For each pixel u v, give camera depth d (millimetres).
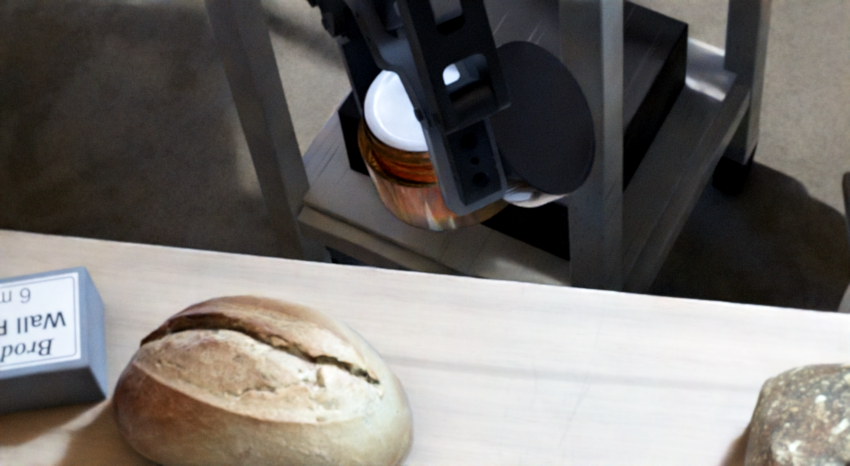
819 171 1994
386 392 856
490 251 1721
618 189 1462
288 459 832
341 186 1774
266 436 828
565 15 1254
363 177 1777
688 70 1812
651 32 1715
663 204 1732
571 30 1266
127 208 2047
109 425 917
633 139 1695
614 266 1556
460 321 932
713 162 1780
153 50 2164
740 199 1983
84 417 921
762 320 917
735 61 1788
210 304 868
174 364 850
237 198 2041
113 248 974
